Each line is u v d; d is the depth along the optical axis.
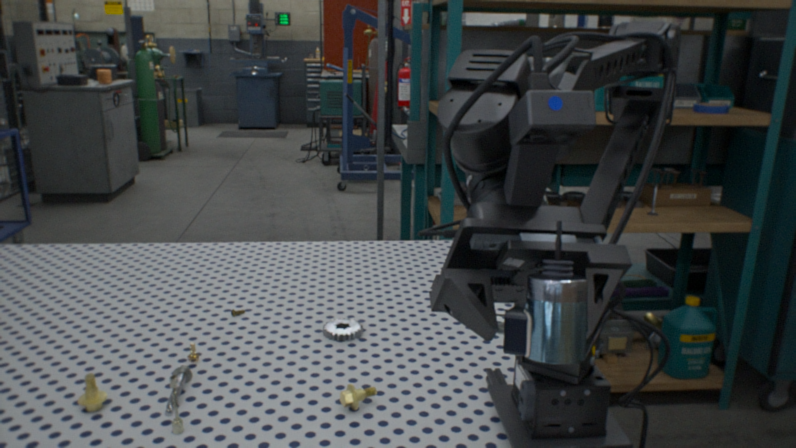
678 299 2.702
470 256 0.460
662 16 2.389
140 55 6.501
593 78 0.545
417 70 2.354
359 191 5.604
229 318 1.094
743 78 2.486
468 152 0.460
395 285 1.253
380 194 2.419
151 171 6.244
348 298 1.187
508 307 1.161
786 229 2.182
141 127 6.724
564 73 0.514
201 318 1.092
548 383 0.727
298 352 0.981
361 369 0.935
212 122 9.632
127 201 5.126
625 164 0.822
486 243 0.437
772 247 2.253
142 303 1.147
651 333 2.580
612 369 2.409
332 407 0.838
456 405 0.848
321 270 1.325
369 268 1.342
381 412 0.829
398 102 6.231
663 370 2.389
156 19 9.150
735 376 2.617
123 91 5.336
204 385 0.884
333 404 0.845
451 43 1.906
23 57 4.702
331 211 4.950
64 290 1.198
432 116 2.380
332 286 1.242
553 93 0.384
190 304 1.147
